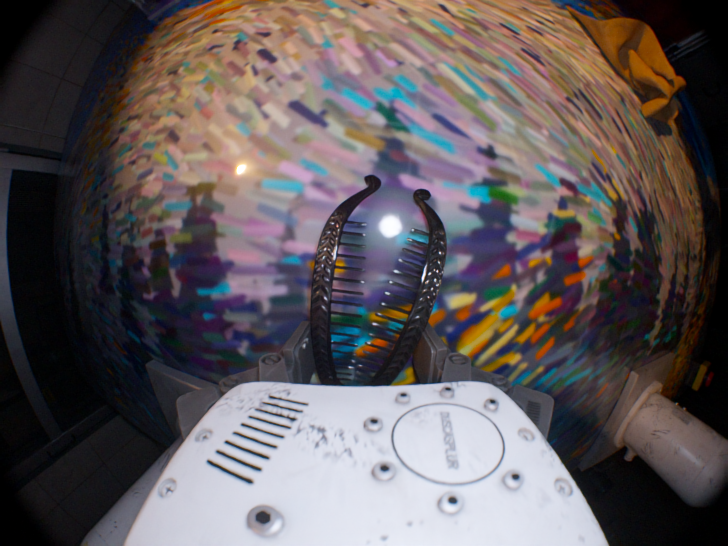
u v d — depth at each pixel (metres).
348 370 0.150
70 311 0.186
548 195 0.124
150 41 0.111
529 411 0.060
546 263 0.131
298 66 0.121
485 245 0.133
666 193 0.102
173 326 0.157
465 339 0.142
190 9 0.103
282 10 0.109
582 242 0.126
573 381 0.142
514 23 0.097
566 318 0.135
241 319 0.150
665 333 0.126
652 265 0.119
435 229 0.121
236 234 0.141
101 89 0.122
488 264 0.134
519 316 0.138
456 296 0.138
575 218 0.124
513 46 0.104
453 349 0.143
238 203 0.138
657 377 0.120
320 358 0.130
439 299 0.139
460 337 0.142
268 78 0.123
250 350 0.153
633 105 0.091
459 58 0.113
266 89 0.125
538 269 0.132
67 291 0.180
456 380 0.077
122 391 0.189
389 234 0.136
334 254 0.119
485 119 0.120
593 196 0.120
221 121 0.130
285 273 0.143
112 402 0.203
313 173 0.133
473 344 0.142
